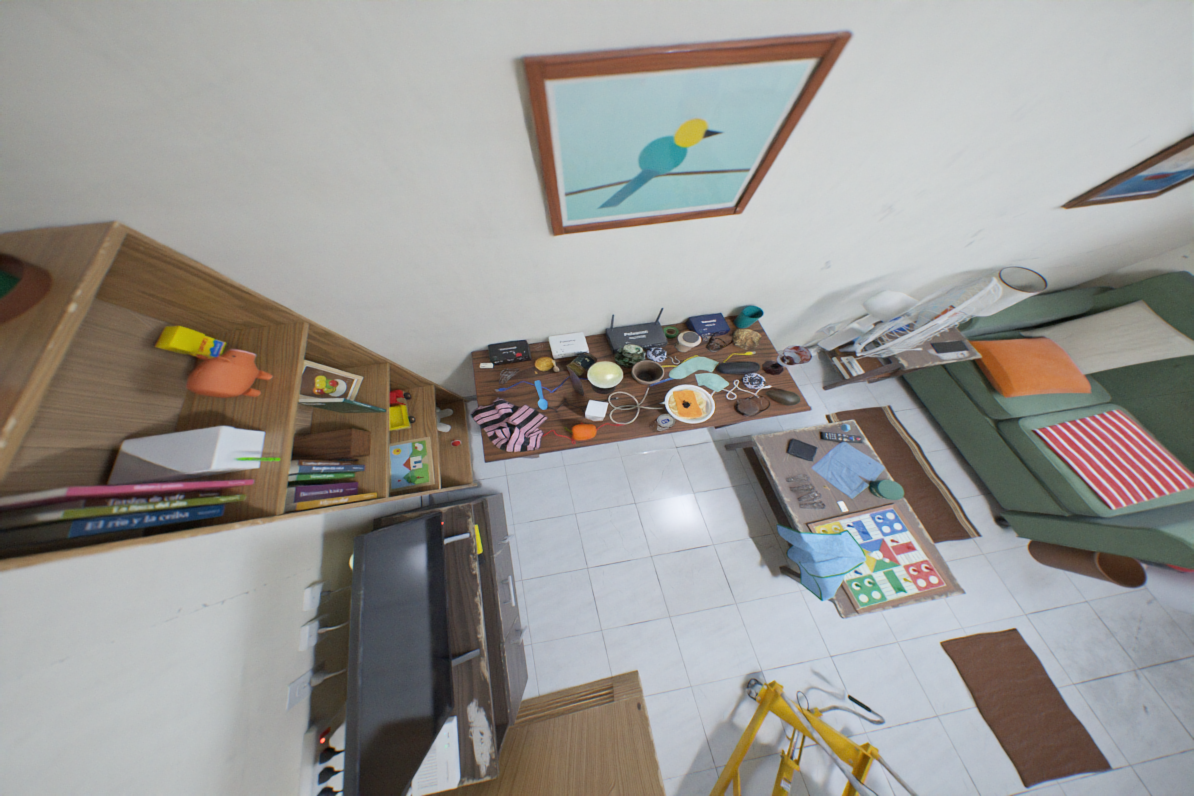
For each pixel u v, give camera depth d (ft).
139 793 1.794
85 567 1.814
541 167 1.755
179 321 2.488
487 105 1.440
